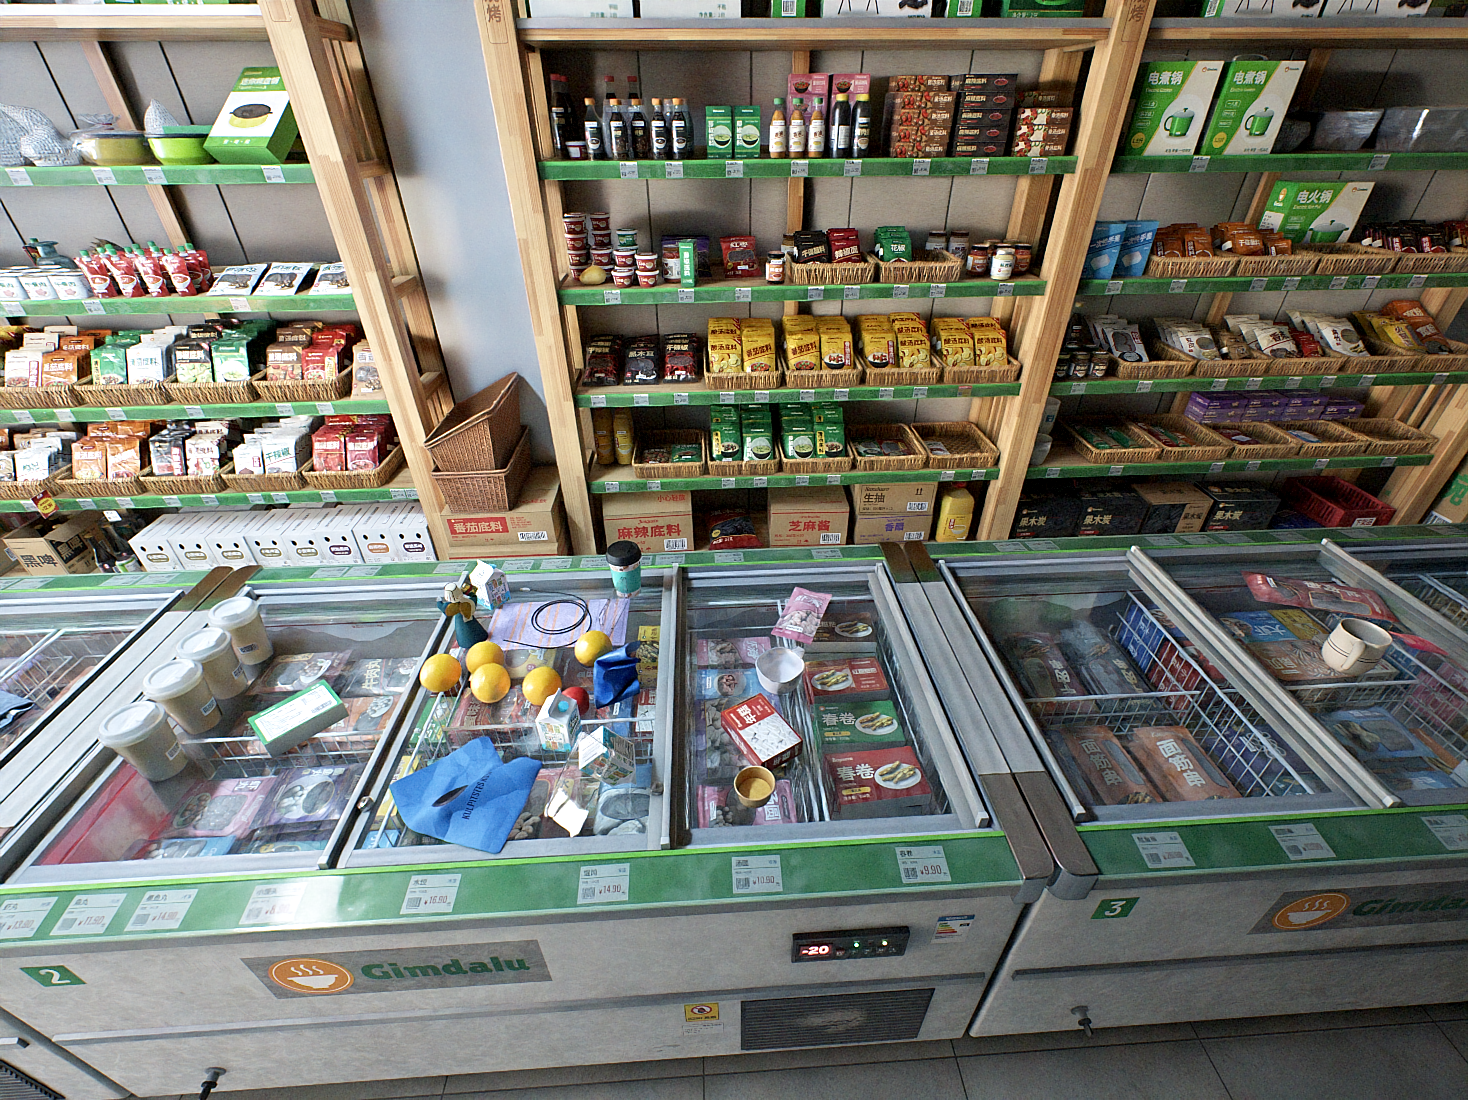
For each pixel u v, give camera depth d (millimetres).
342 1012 1227
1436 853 1082
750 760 1256
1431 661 1655
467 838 1097
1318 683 1657
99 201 2482
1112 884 1062
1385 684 1573
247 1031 1231
